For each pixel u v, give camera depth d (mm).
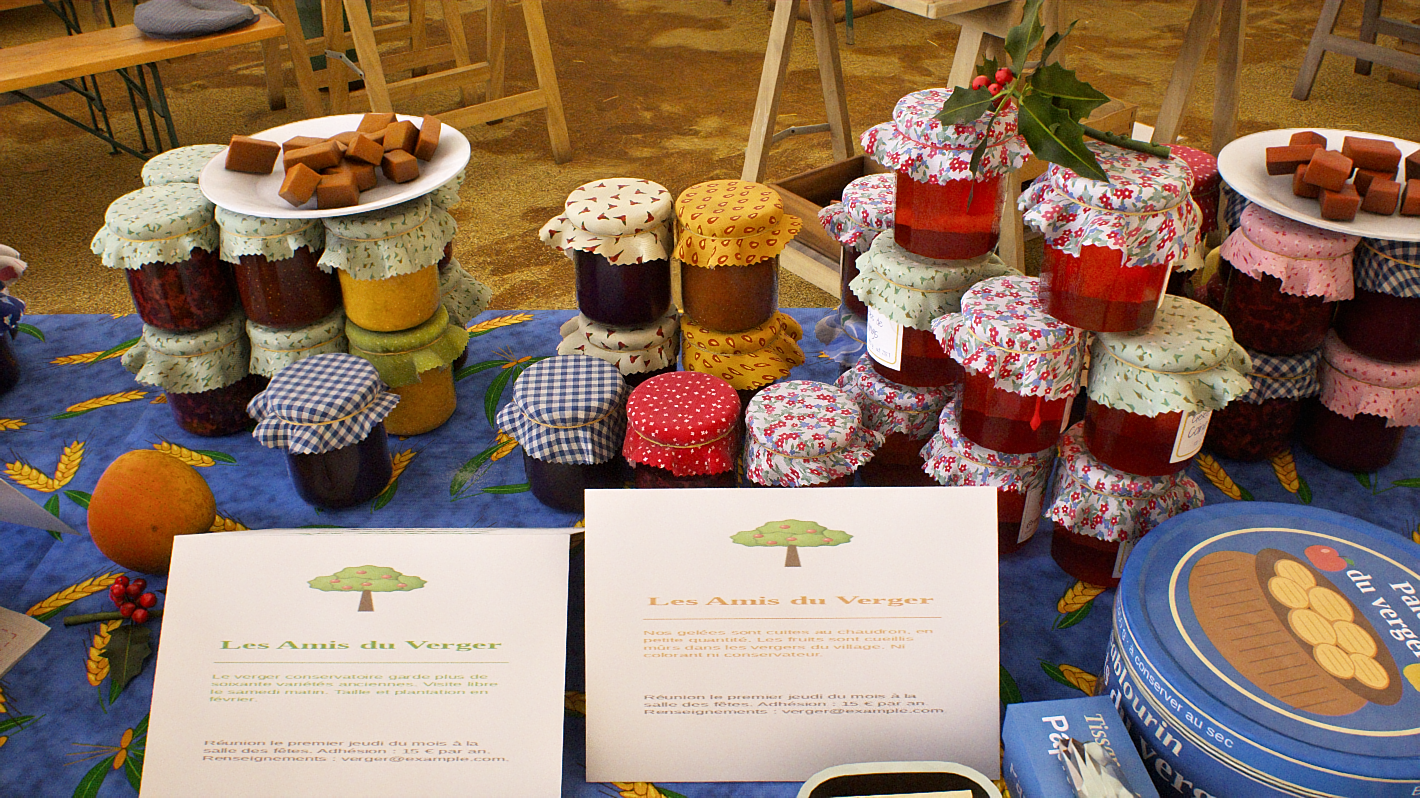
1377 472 818
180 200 796
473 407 898
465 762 591
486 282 2698
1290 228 742
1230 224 825
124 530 703
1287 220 751
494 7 3272
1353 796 505
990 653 607
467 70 3350
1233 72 2487
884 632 608
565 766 617
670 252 801
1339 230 709
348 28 3691
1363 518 776
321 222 800
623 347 815
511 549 626
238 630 613
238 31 2747
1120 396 638
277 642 611
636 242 771
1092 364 661
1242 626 573
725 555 610
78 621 704
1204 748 534
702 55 4064
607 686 608
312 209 777
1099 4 4553
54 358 965
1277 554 616
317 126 876
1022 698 652
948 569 608
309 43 3586
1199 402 631
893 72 3894
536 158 3309
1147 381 629
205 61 4090
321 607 617
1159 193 580
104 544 711
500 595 618
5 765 619
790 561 609
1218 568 608
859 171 2503
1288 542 624
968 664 607
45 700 657
